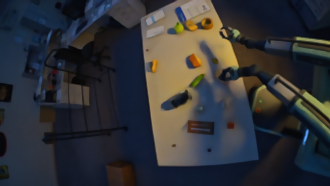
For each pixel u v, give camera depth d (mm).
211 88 914
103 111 2486
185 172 1558
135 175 1901
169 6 1228
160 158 999
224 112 842
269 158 1130
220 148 808
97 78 2547
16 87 2926
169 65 1107
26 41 3360
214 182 1361
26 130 2951
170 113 1030
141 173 1858
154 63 1138
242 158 725
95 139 2494
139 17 2212
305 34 1096
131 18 2200
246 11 1511
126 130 2060
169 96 1059
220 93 877
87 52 2301
